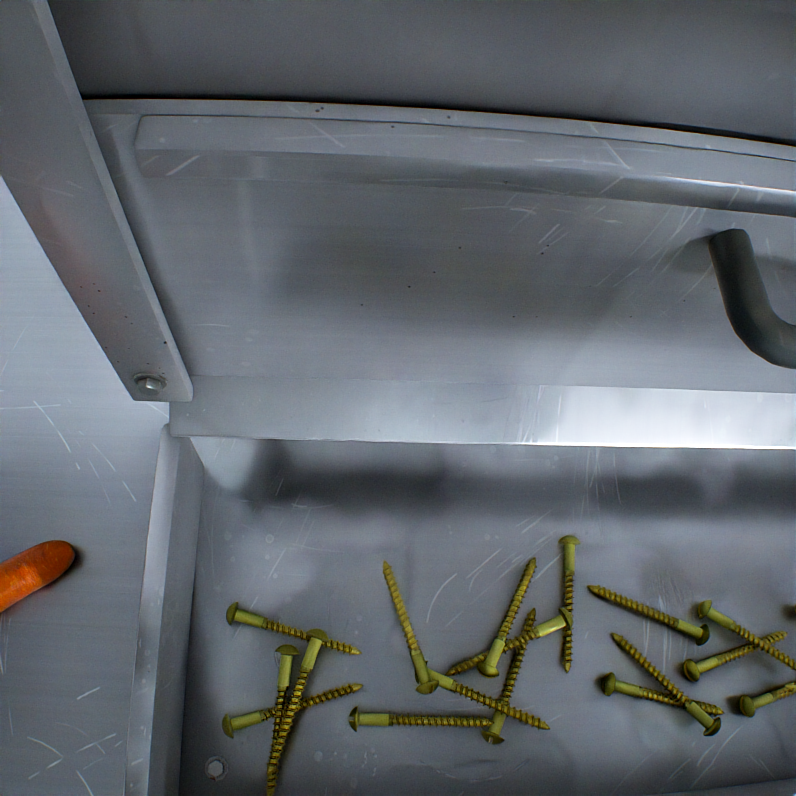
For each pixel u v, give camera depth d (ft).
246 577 1.165
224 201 0.668
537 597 1.187
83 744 1.063
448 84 0.581
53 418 1.299
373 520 1.224
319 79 0.575
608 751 1.085
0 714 1.069
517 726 1.094
